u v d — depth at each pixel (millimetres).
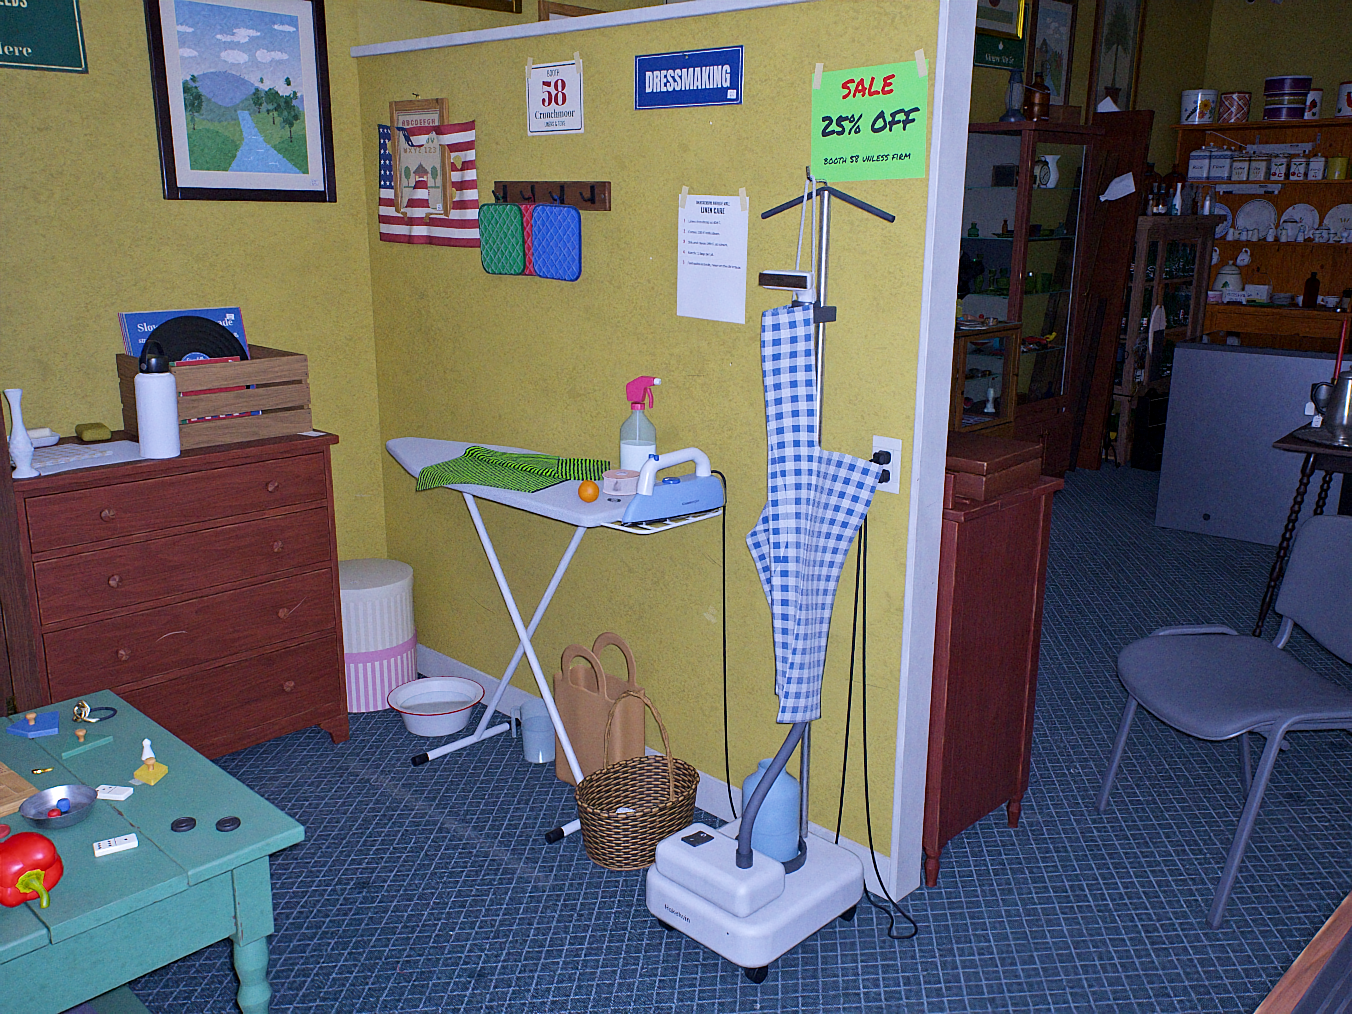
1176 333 7801
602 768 2977
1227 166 7515
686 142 2757
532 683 3554
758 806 2396
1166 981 2460
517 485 2873
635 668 3126
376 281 3756
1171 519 5731
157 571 2992
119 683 2976
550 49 3018
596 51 2907
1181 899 2744
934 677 2648
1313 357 5224
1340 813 3138
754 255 2675
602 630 3282
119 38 3138
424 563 3851
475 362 3471
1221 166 7536
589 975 2452
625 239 2951
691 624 3029
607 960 2500
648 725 3216
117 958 1467
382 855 2886
